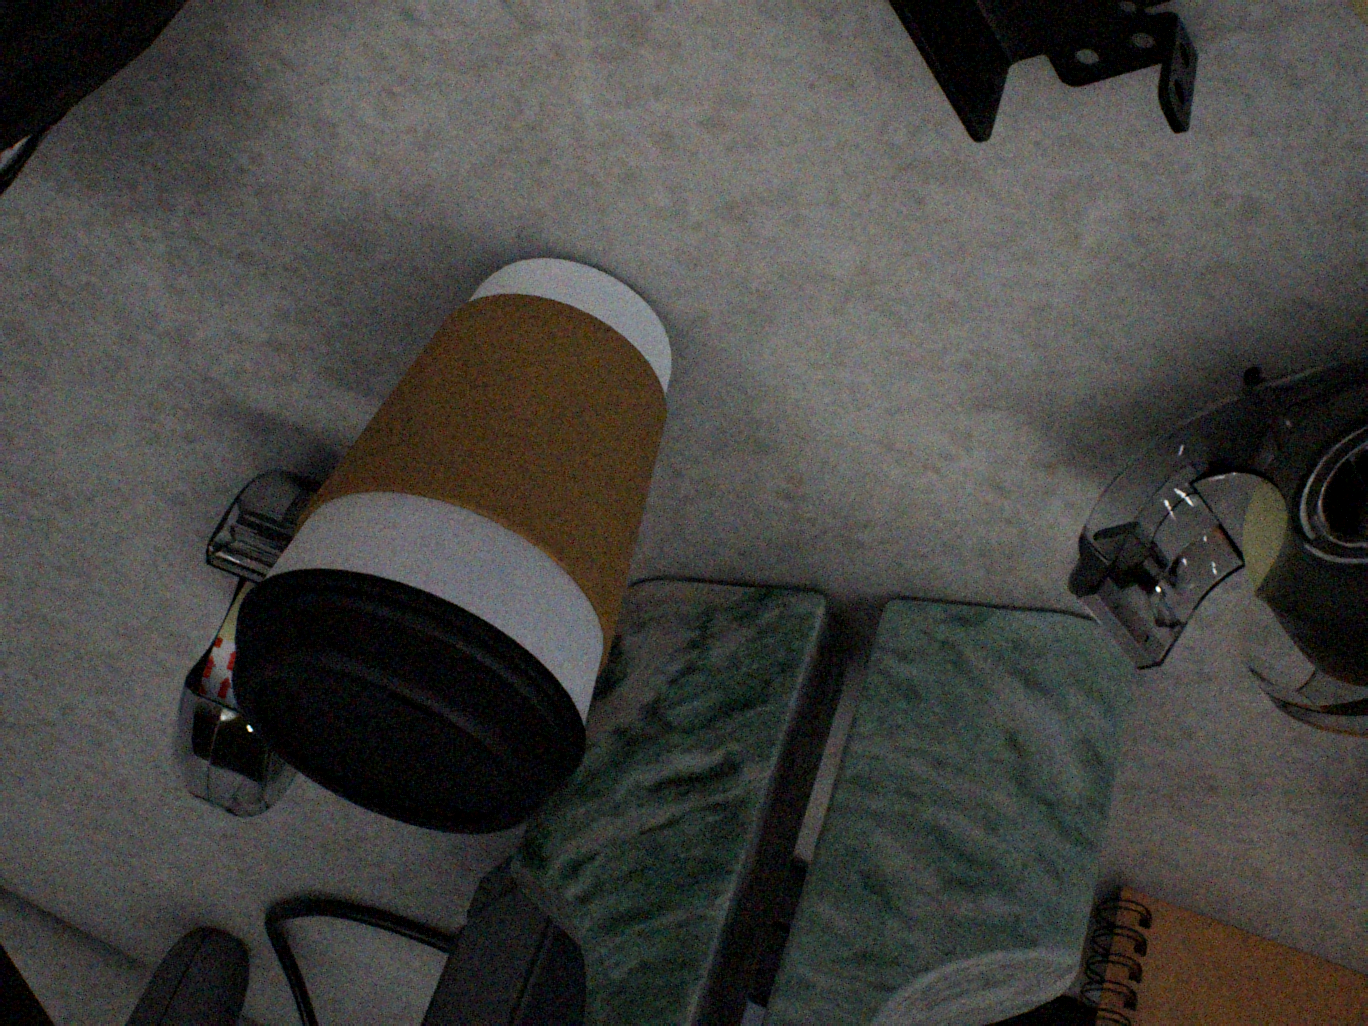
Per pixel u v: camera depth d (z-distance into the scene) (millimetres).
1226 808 427
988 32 272
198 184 363
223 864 664
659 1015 341
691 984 344
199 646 526
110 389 433
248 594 296
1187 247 297
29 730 625
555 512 302
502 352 321
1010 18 270
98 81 65
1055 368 330
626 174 325
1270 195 283
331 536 293
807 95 298
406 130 333
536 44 307
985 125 264
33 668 580
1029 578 381
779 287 336
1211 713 398
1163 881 463
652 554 416
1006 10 269
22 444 467
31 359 434
